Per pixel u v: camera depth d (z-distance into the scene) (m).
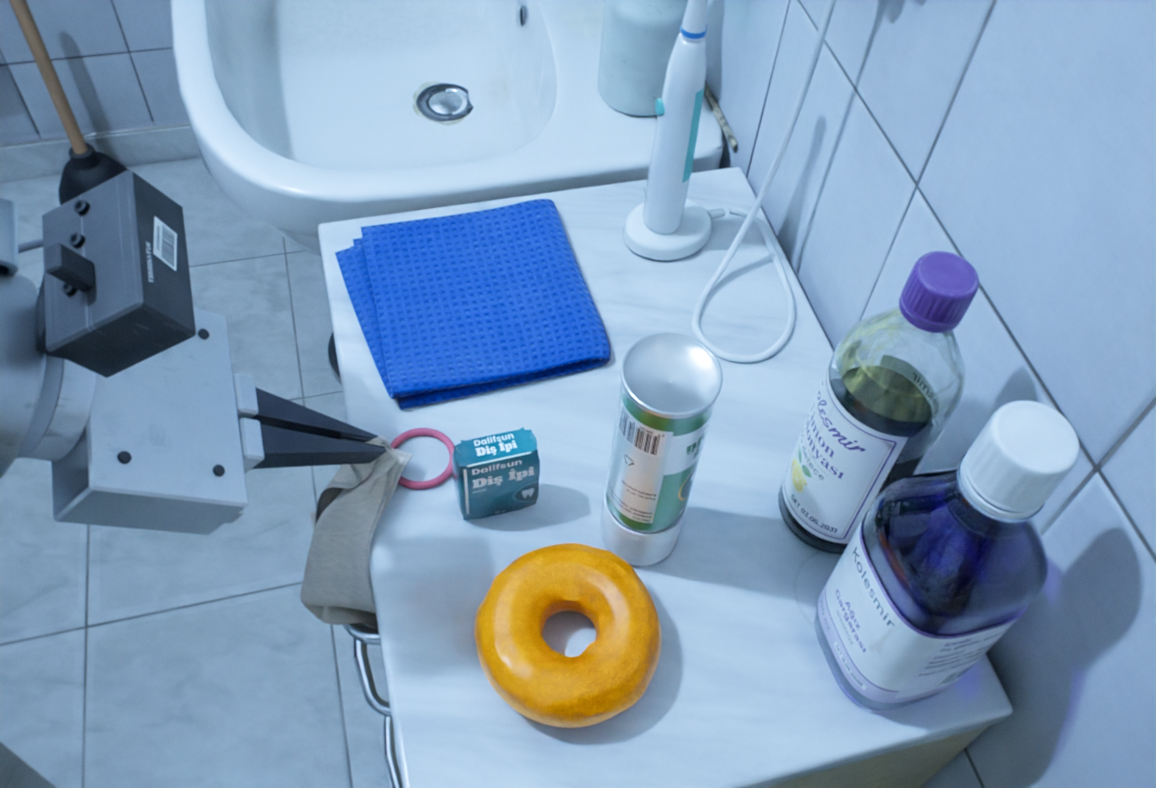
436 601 0.590
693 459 0.528
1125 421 0.468
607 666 0.536
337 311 0.712
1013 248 0.525
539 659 0.537
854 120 0.662
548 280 0.726
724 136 0.885
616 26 0.814
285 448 0.550
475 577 0.601
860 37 0.638
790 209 0.780
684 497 0.560
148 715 1.366
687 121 0.674
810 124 0.723
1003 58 0.508
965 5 0.531
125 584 1.472
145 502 0.471
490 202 0.786
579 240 0.769
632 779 0.539
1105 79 0.444
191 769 1.329
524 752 0.543
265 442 0.542
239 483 0.506
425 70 1.112
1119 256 0.454
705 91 0.895
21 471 1.568
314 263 1.860
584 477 0.646
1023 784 0.602
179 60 0.876
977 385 0.578
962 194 0.561
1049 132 0.484
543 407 0.676
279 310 1.789
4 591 1.453
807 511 0.600
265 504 1.563
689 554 0.619
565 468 0.649
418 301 0.707
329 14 1.150
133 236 0.395
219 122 0.834
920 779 0.684
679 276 0.754
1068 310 0.492
